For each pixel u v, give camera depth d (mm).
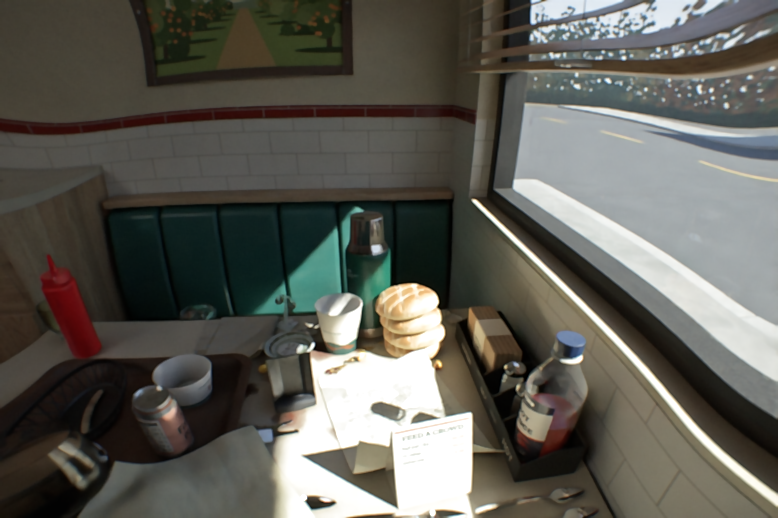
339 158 1344
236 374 764
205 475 533
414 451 502
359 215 791
